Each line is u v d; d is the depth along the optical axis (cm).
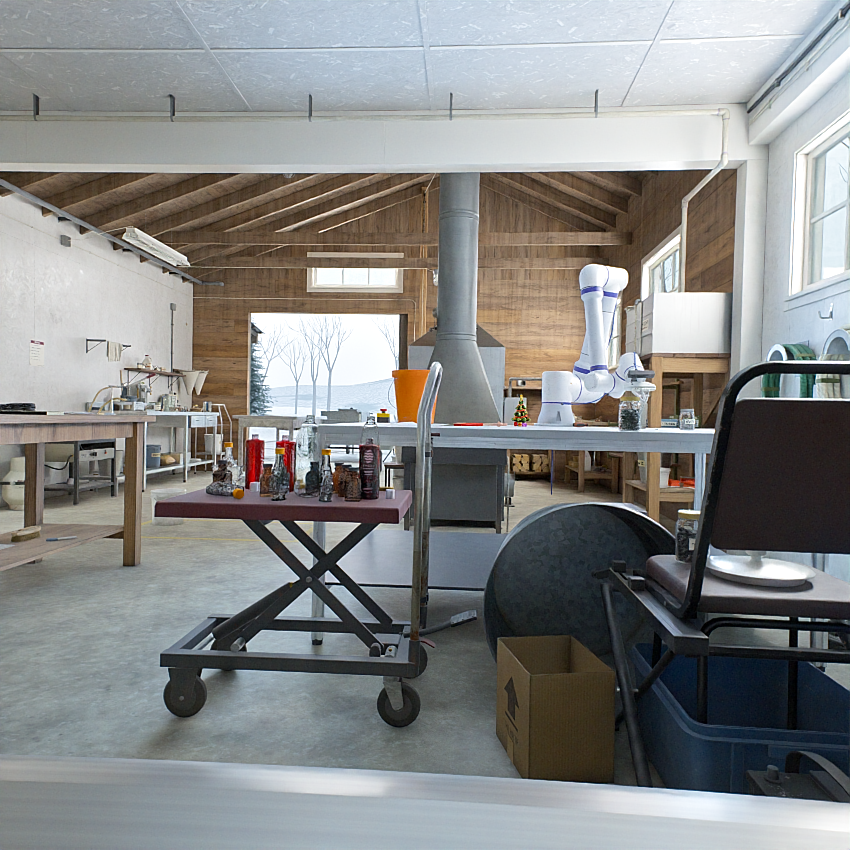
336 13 333.3
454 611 298.8
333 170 448.3
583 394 359.4
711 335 442.1
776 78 379.0
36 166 457.7
